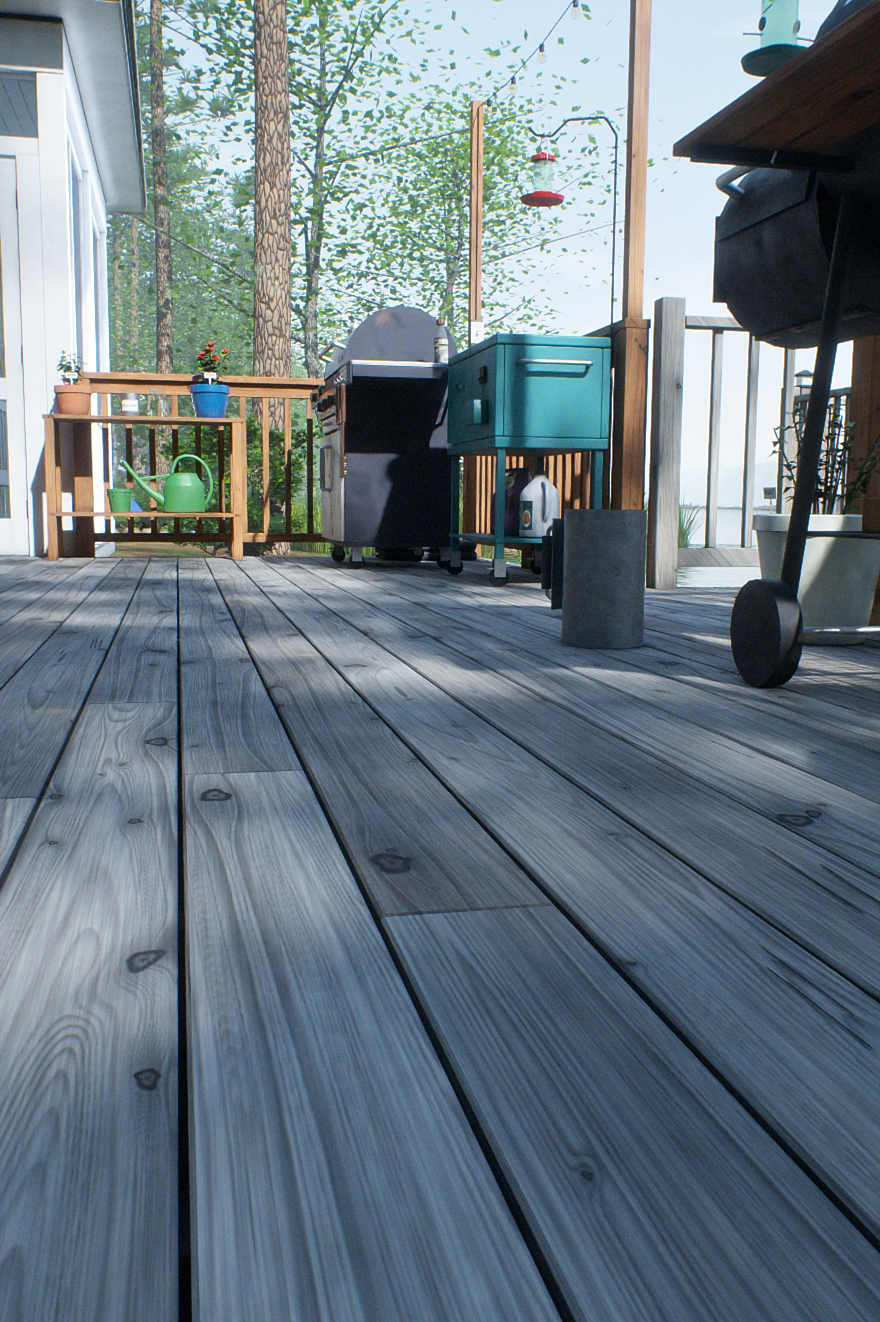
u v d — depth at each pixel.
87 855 1.016
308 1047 0.662
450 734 1.563
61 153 6.149
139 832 1.088
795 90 1.578
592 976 0.765
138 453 44.472
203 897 0.911
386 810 1.174
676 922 0.865
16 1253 0.479
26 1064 0.639
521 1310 0.448
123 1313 0.444
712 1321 0.442
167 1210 0.509
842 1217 0.508
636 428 4.331
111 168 8.807
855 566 2.541
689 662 2.300
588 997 0.732
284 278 11.572
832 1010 0.717
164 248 22.463
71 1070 0.633
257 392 6.436
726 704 1.817
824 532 1.918
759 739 1.547
